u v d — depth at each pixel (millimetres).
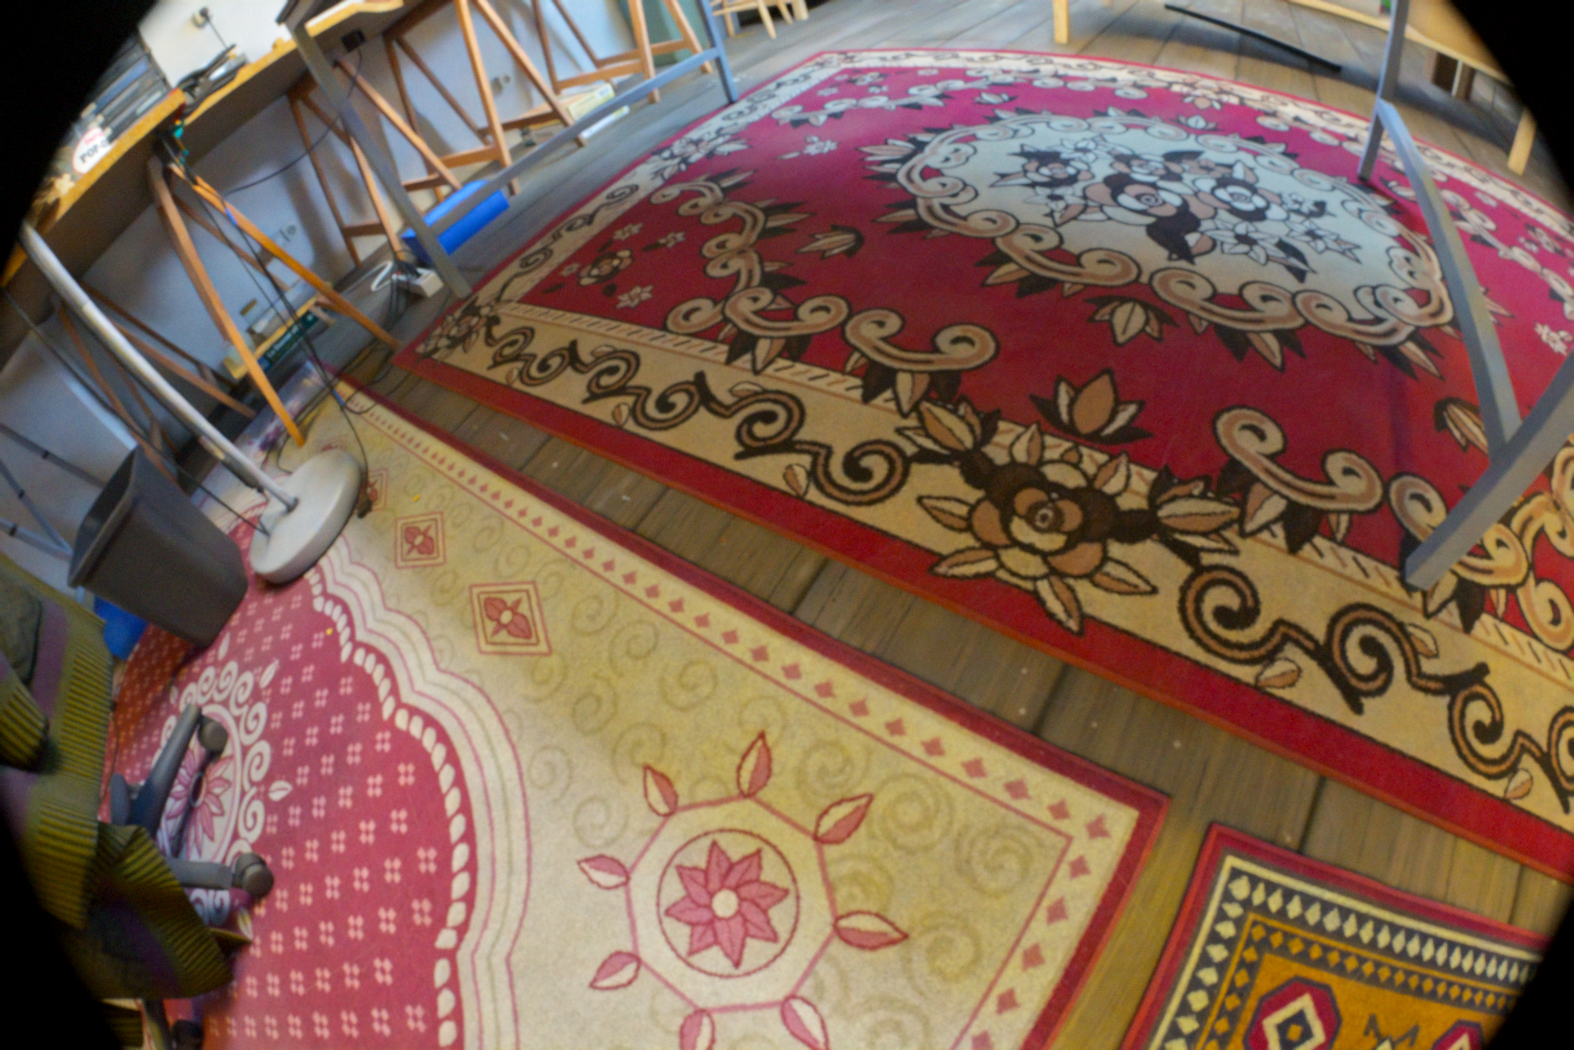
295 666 765
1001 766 496
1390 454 545
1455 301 426
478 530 814
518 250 1385
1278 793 419
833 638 602
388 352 1282
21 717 270
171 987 365
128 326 1239
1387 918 319
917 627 595
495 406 982
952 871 457
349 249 1828
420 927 510
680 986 446
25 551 901
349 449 1066
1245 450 602
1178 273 793
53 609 397
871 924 448
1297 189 877
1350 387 610
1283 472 575
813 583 656
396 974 482
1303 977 323
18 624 323
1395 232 760
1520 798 310
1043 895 428
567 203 1518
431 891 531
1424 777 368
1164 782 456
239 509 1103
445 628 727
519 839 549
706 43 2467
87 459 1049
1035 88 1329
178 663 867
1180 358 698
